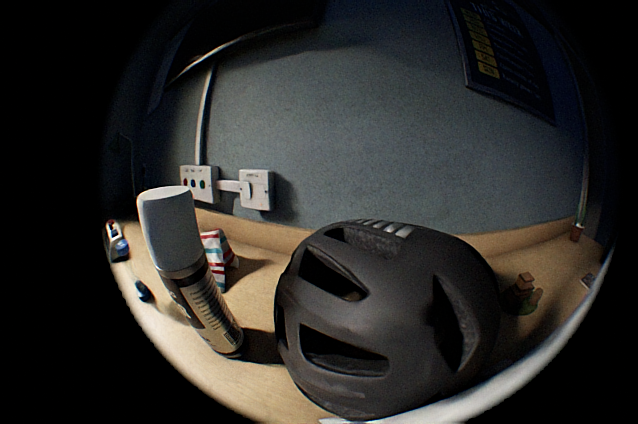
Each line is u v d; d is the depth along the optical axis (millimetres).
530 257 273
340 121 337
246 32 246
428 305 60
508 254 324
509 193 335
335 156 347
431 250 88
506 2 199
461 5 249
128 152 283
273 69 326
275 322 131
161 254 51
